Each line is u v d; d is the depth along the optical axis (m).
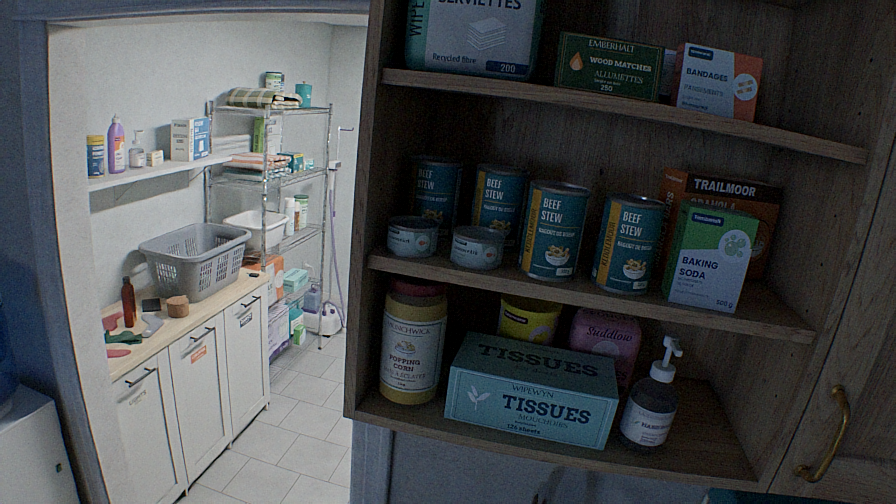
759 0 0.667
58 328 1.253
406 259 0.633
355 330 0.655
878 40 0.457
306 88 3.061
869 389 0.526
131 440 1.751
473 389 0.674
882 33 0.451
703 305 0.573
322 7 0.843
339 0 0.831
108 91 1.881
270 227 2.807
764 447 0.597
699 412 0.753
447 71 0.579
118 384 1.652
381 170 0.638
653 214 0.564
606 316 0.776
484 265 0.625
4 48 1.066
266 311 2.748
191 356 2.112
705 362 0.851
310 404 3.083
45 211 1.151
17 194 1.181
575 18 0.753
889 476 0.540
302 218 3.365
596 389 0.647
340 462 2.610
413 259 0.636
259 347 2.739
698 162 0.768
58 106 1.102
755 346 0.697
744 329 0.552
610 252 0.592
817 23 0.593
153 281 2.224
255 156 2.724
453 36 0.558
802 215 0.610
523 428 0.671
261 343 2.749
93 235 1.949
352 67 3.939
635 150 0.787
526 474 1.034
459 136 0.847
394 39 0.594
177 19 1.002
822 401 0.538
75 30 1.096
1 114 1.124
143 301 2.141
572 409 0.646
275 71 3.200
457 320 0.937
